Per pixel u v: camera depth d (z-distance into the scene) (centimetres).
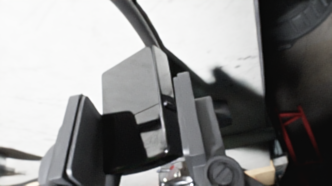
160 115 9.7
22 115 16.8
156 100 10.0
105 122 11.5
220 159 7.5
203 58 14.1
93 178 9.7
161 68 11.1
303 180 240.2
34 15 9.6
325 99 272.4
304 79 216.7
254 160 48.4
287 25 137.6
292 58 181.1
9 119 17.0
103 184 10.6
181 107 8.9
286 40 132.3
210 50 13.5
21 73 12.7
